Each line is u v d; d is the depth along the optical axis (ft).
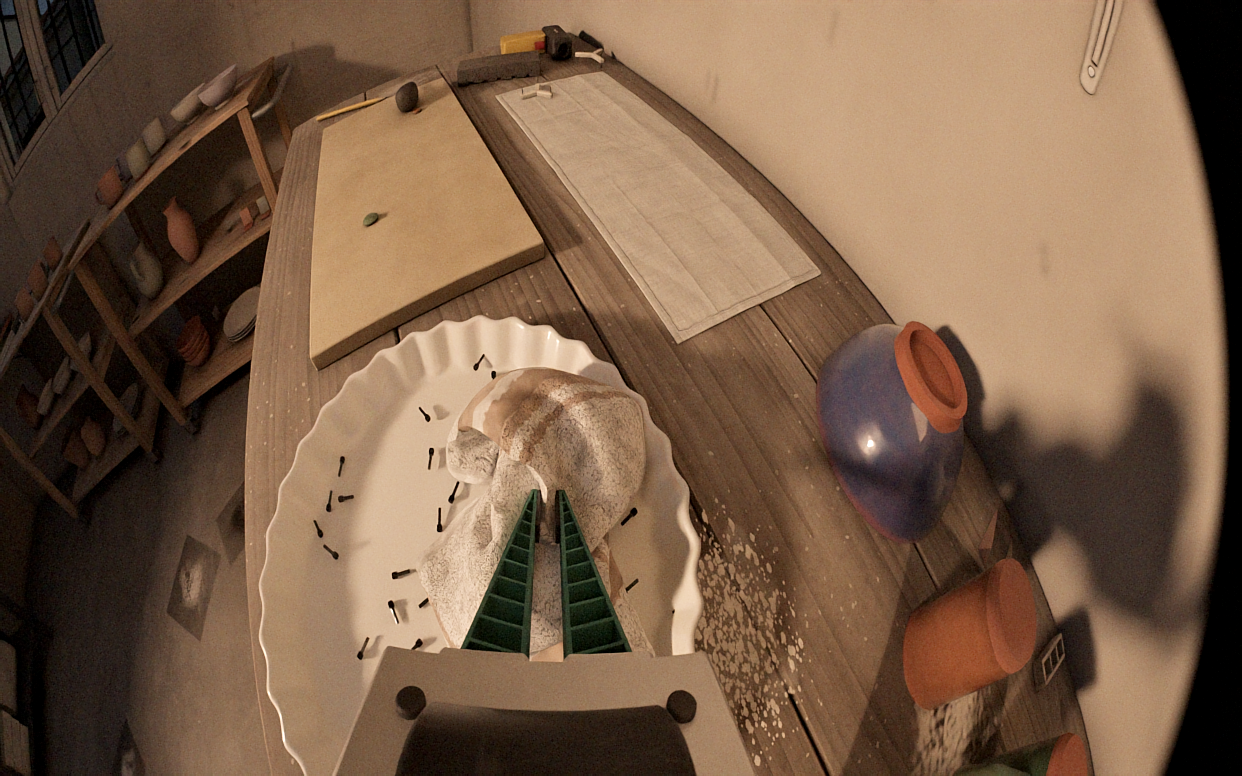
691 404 0.933
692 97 1.736
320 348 0.943
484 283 1.119
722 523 0.792
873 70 0.871
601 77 1.960
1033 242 0.531
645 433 0.789
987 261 0.706
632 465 0.694
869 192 1.066
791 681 0.628
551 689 0.227
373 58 4.307
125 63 1.900
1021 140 0.477
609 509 0.644
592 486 0.657
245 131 2.645
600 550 0.655
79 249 1.754
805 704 0.603
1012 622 0.358
